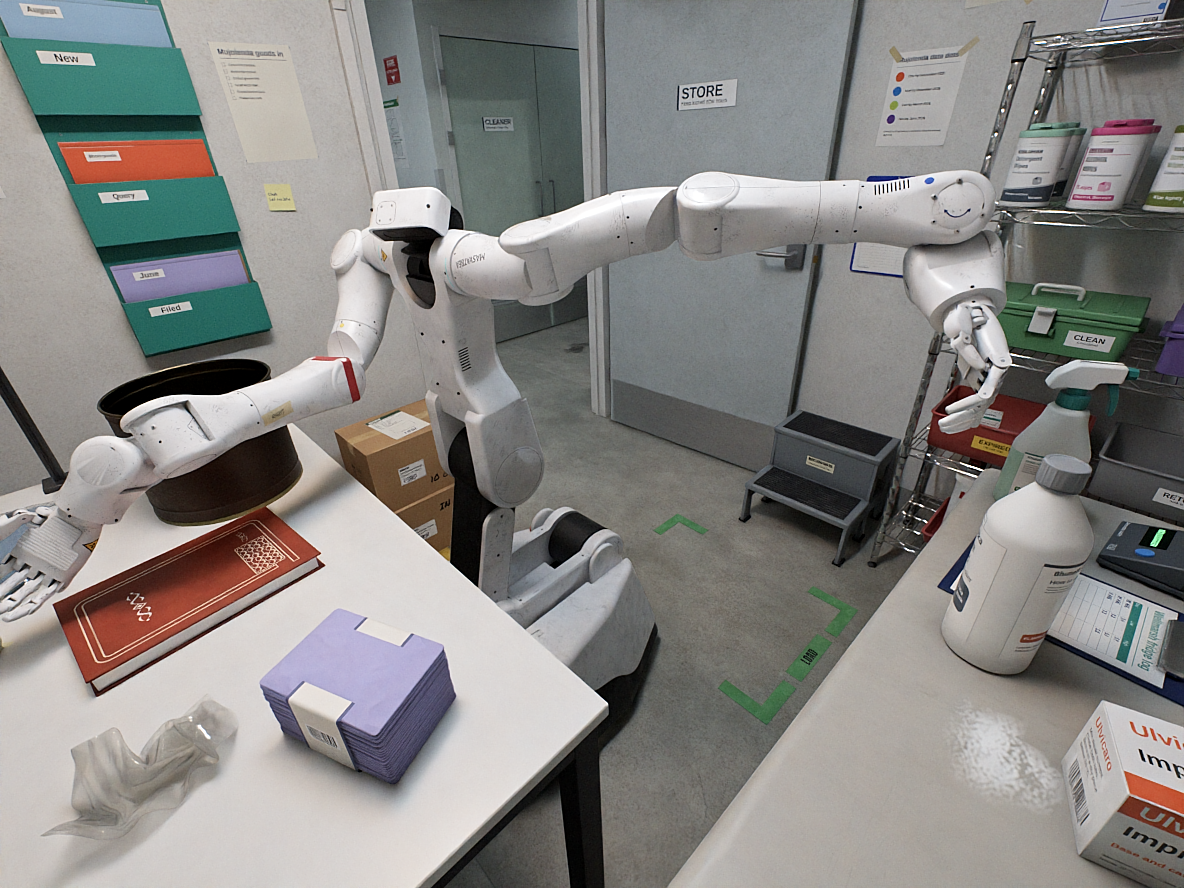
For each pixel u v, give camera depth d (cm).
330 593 82.4
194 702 66.7
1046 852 44.1
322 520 99.0
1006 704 55.5
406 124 366.4
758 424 243.9
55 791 57.8
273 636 75.4
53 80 126.2
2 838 54.0
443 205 85.3
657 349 266.6
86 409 154.0
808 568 198.2
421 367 222.4
